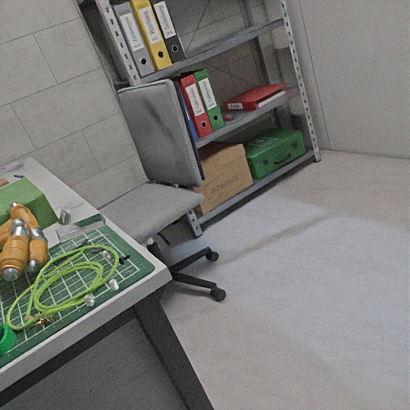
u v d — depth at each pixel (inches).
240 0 92.79
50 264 28.21
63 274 25.75
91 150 83.36
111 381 25.76
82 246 29.10
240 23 94.42
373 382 43.23
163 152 63.16
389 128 84.52
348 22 79.86
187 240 86.38
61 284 24.95
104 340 24.82
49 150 79.15
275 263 68.23
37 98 75.95
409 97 77.12
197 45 90.13
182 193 62.13
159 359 26.63
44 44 74.49
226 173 86.55
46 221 35.57
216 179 85.47
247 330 56.52
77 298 22.36
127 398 26.70
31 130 76.67
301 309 56.55
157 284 22.64
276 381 47.50
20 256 25.44
